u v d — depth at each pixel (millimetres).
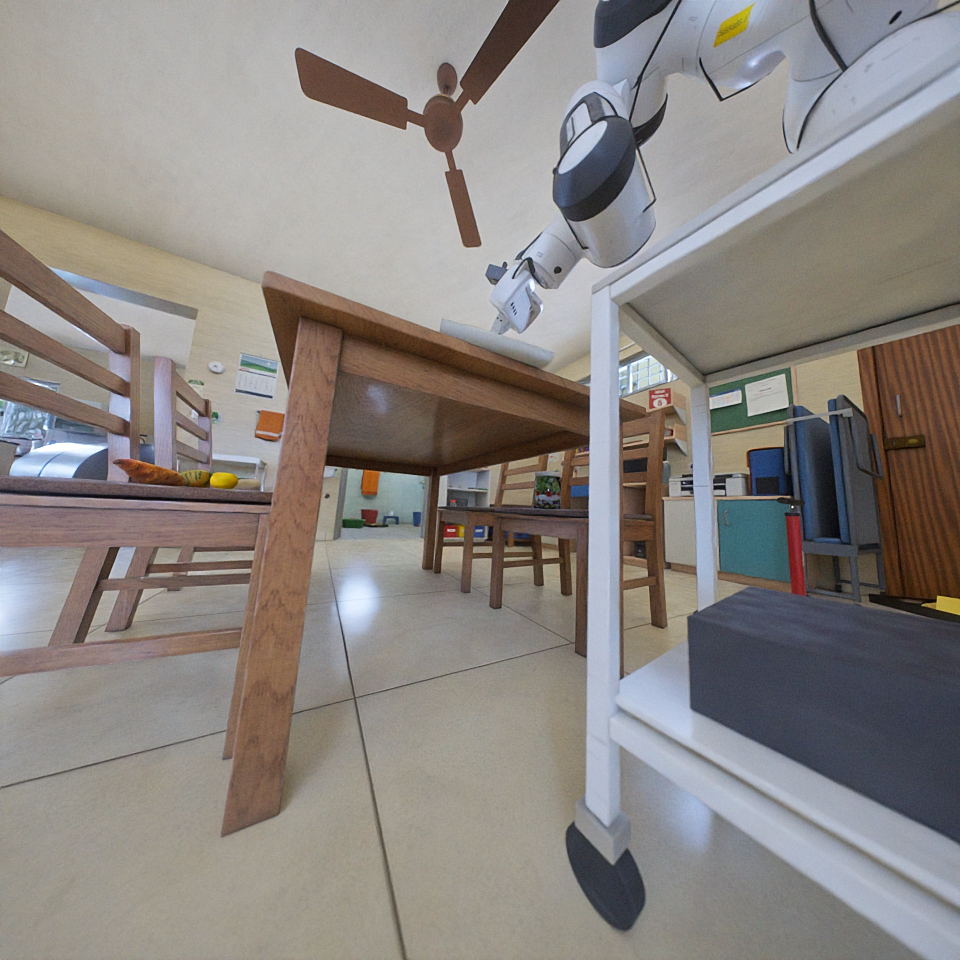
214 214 2032
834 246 281
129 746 417
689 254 276
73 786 357
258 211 1996
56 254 2071
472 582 1455
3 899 256
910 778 180
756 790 397
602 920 262
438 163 1666
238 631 428
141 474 517
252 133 1571
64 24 1234
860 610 331
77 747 412
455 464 1535
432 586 1344
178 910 255
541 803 365
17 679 551
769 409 2021
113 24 1228
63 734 432
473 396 524
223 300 2521
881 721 191
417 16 1170
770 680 233
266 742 334
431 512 1736
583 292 2577
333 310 376
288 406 373
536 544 1451
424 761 417
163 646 393
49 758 393
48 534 359
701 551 510
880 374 1685
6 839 300
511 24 1008
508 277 464
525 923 258
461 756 428
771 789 198
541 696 578
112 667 603
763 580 1656
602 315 342
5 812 325
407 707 527
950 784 170
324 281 2599
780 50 356
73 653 359
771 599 360
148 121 1542
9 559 1456
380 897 270
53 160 1748
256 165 1721
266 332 2657
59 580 1160
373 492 5659
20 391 454
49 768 379
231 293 2553
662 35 435
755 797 206
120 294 2299
